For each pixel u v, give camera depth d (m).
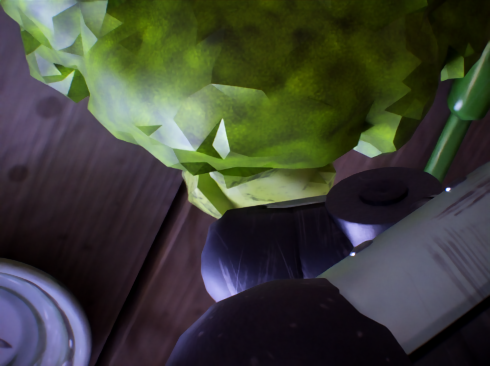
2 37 0.354
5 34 0.354
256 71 0.219
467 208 0.085
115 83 0.234
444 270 0.081
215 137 0.227
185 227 0.423
